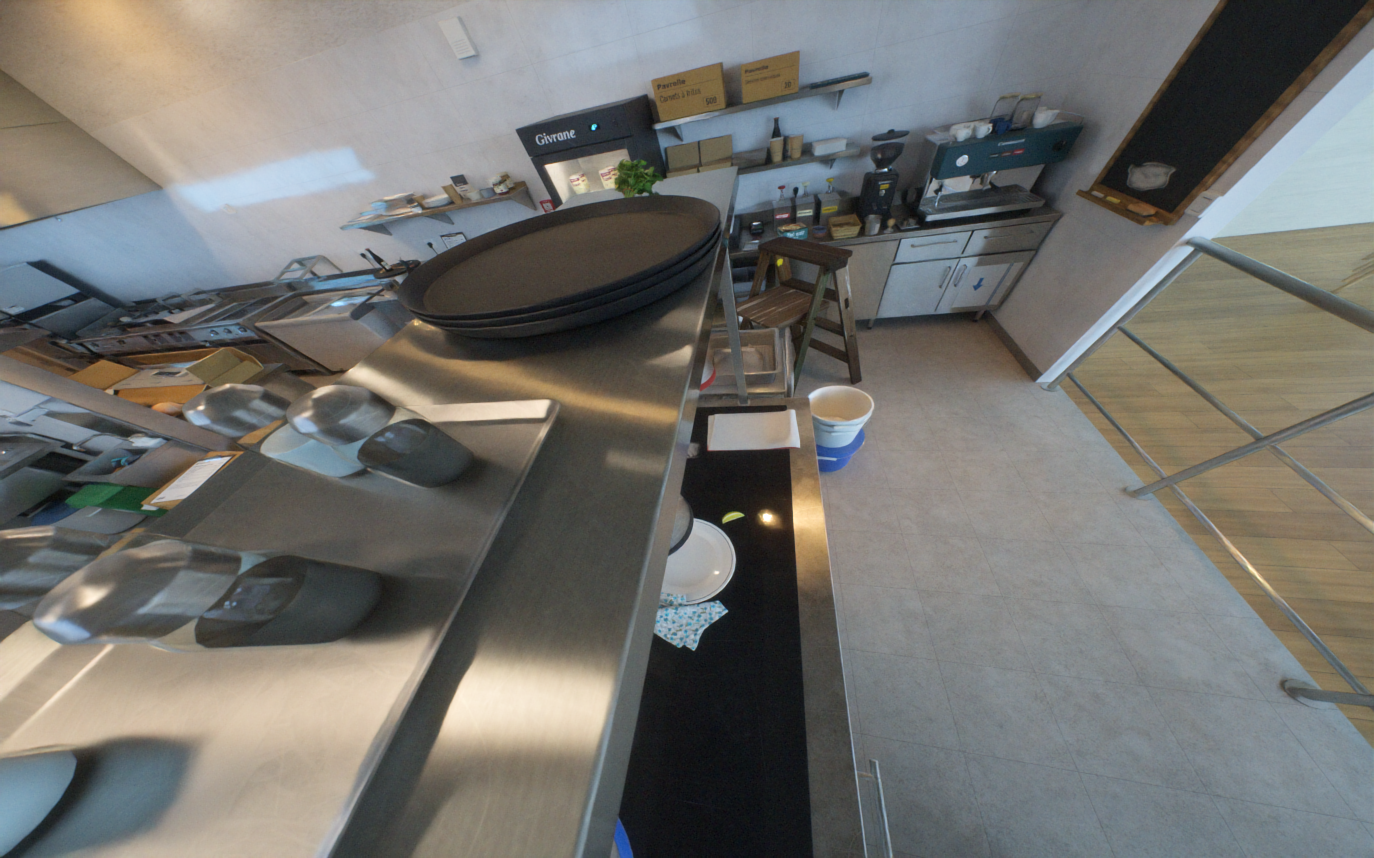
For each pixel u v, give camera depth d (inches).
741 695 28.69
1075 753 44.41
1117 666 49.20
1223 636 49.42
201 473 70.95
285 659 6.06
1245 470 63.94
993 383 88.33
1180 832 39.16
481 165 100.17
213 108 94.86
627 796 25.79
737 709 28.12
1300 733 42.42
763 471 43.43
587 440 8.61
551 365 11.34
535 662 5.39
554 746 4.65
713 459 46.10
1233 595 52.27
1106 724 45.64
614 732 4.84
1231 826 38.86
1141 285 62.33
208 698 5.83
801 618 31.89
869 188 84.67
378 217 111.06
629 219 18.38
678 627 32.18
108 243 139.85
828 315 107.10
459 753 4.78
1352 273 92.85
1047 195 81.35
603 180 85.64
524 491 7.83
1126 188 62.77
